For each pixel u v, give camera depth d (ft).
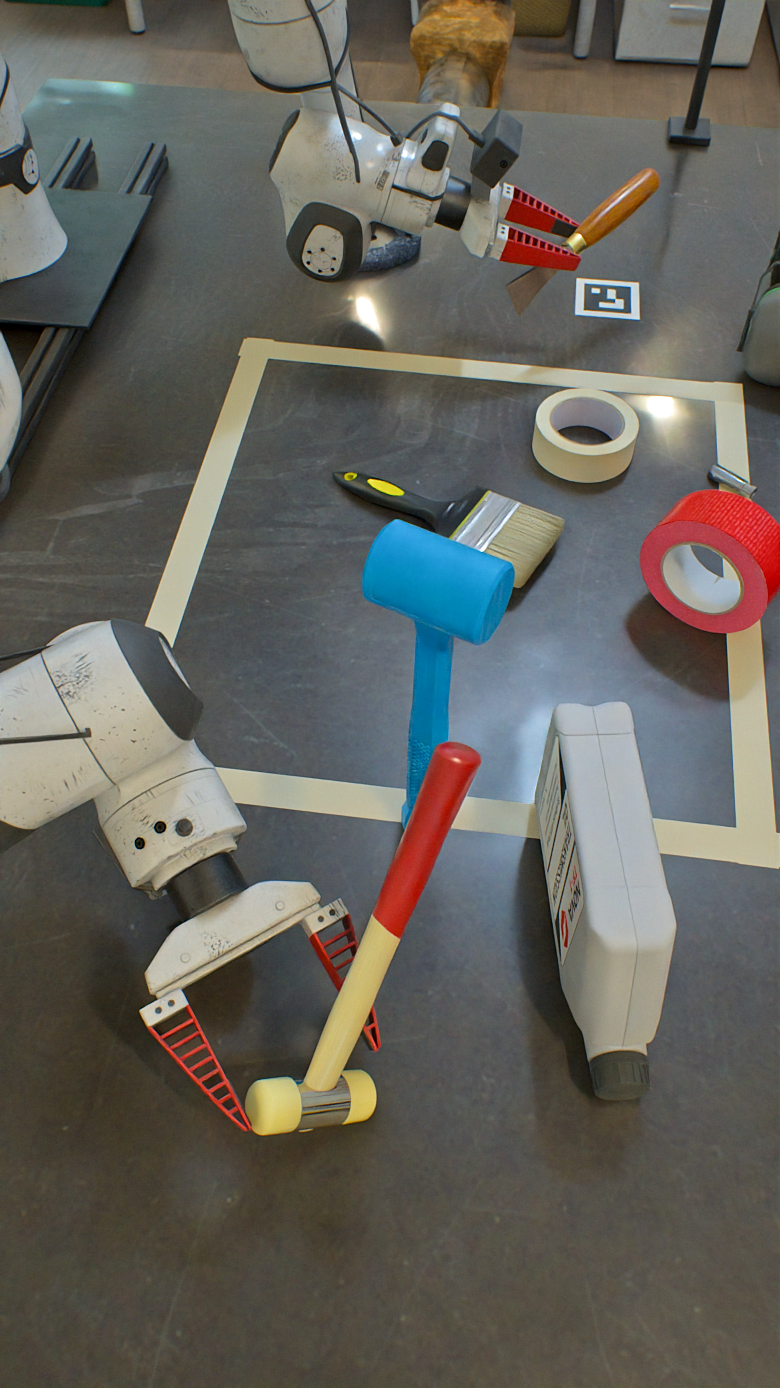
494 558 2.151
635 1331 2.292
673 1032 2.673
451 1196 2.449
